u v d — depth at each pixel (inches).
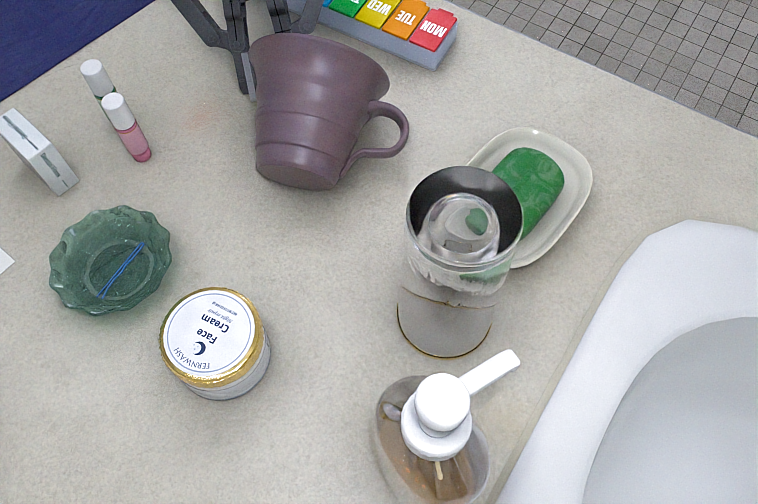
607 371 17.23
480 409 17.17
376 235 19.52
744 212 19.82
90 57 22.74
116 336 18.13
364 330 18.17
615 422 20.52
